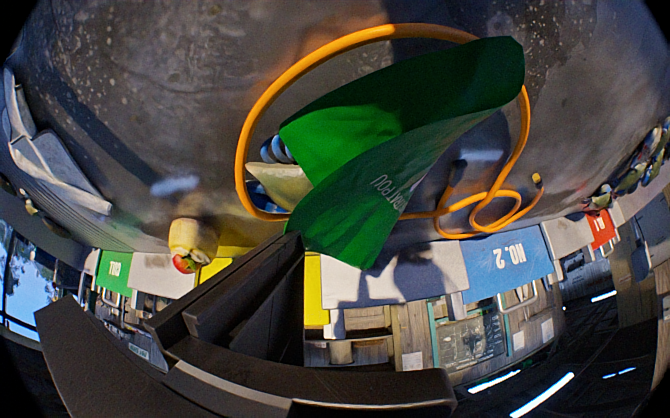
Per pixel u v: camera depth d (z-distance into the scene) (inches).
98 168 4.88
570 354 56.40
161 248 13.42
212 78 3.65
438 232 11.76
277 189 5.62
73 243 12.84
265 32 3.02
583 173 7.28
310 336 88.93
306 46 3.42
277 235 3.63
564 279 196.83
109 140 4.06
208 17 2.43
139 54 2.44
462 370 71.35
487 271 13.04
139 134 4.35
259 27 2.91
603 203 8.80
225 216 9.14
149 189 6.71
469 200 8.55
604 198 8.52
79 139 3.36
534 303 82.12
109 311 80.74
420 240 13.70
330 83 4.23
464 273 12.57
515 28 2.50
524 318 79.47
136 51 2.34
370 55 3.66
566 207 11.70
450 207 8.85
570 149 5.69
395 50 3.54
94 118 3.12
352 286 12.85
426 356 79.54
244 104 4.44
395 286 12.65
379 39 3.04
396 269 13.20
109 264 14.43
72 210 7.13
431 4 2.56
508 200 9.56
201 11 2.27
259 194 6.70
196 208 8.38
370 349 84.31
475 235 14.22
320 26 3.07
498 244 13.97
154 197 7.25
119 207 7.60
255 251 2.78
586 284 147.47
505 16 2.34
